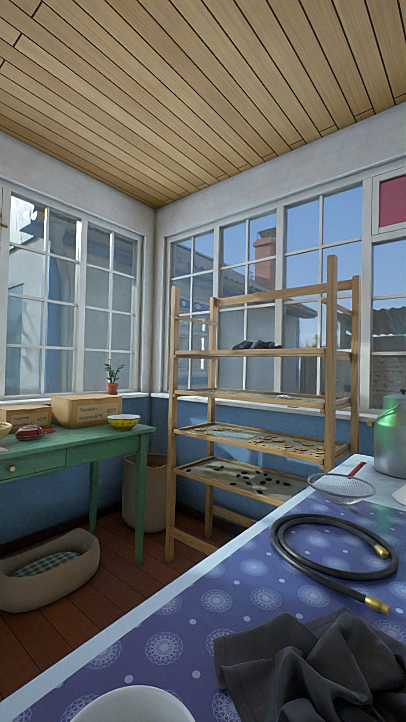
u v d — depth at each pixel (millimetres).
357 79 1448
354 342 1537
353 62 1368
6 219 1880
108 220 2366
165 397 2433
